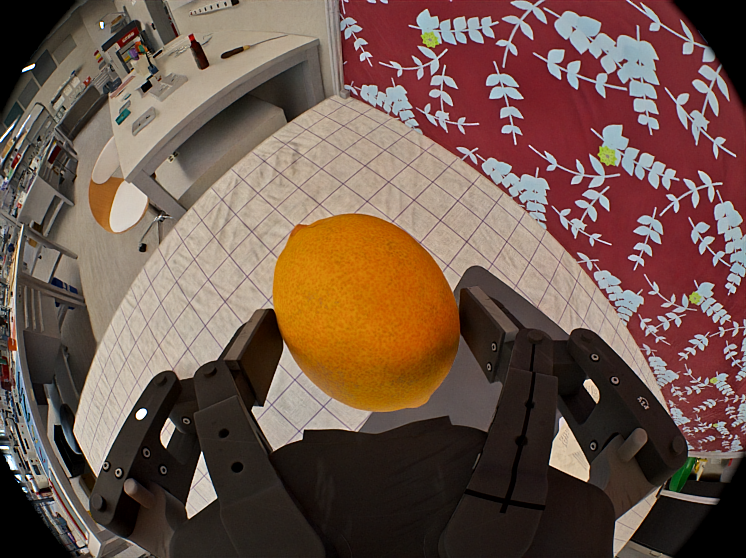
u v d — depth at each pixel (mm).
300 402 333
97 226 1366
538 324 366
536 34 153
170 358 337
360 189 424
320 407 332
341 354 80
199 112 492
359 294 78
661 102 83
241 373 70
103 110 2178
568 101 203
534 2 111
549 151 291
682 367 225
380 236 89
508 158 365
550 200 360
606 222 287
